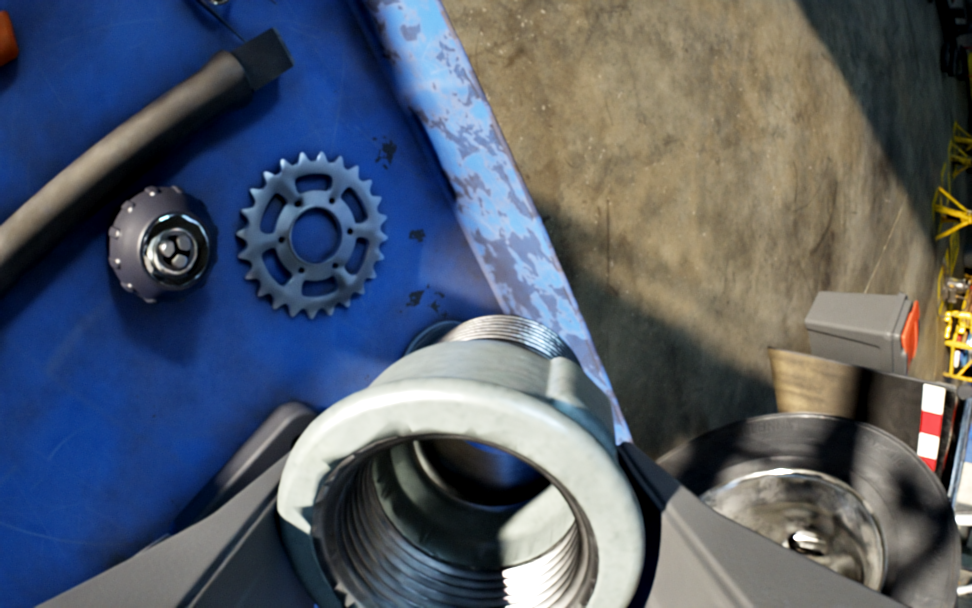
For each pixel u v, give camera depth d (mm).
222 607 57
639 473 86
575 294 1587
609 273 1657
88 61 198
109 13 199
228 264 252
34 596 200
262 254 261
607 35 1540
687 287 1898
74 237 208
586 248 1589
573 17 1459
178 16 219
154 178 226
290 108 258
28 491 201
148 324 232
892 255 3438
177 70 224
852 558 1308
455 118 273
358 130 280
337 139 275
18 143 186
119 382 226
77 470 216
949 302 5334
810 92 2362
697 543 64
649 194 1721
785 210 2285
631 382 1785
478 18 1289
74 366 213
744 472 1500
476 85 250
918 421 1476
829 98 2509
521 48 1373
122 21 204
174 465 245
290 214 262
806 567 55
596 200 1589
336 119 273
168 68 221
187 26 222
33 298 199
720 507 1508
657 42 1670
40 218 179
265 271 259
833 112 2550
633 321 1749
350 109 276
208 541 63
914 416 1480
